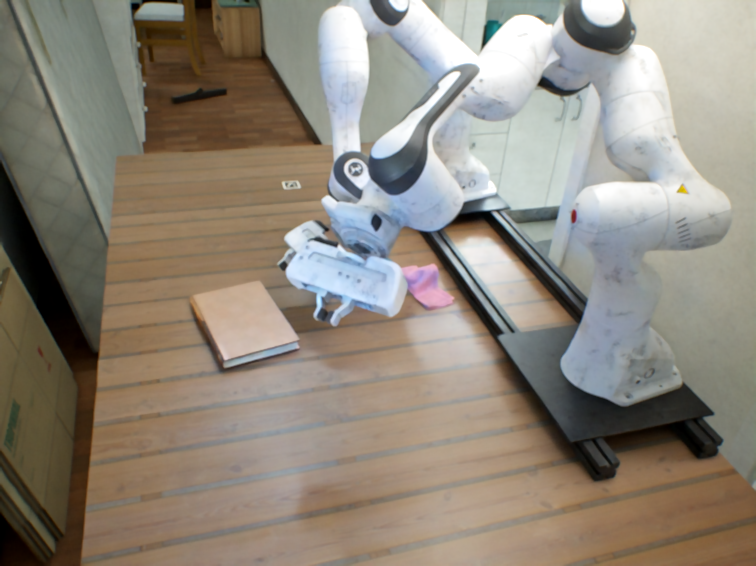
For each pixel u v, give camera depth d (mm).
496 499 1033
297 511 993
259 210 1803
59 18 2381
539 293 1536
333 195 1460
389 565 927
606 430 1110
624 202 994
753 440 1174
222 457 1072
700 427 1146
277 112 4901
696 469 1110
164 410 1152
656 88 1050
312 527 971
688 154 1256
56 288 2853
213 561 916
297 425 1141
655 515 1026
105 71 3258
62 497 1915
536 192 3462
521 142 3260
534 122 3218
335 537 959
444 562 936
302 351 1309
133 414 1140
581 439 1090
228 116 4768
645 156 1045
